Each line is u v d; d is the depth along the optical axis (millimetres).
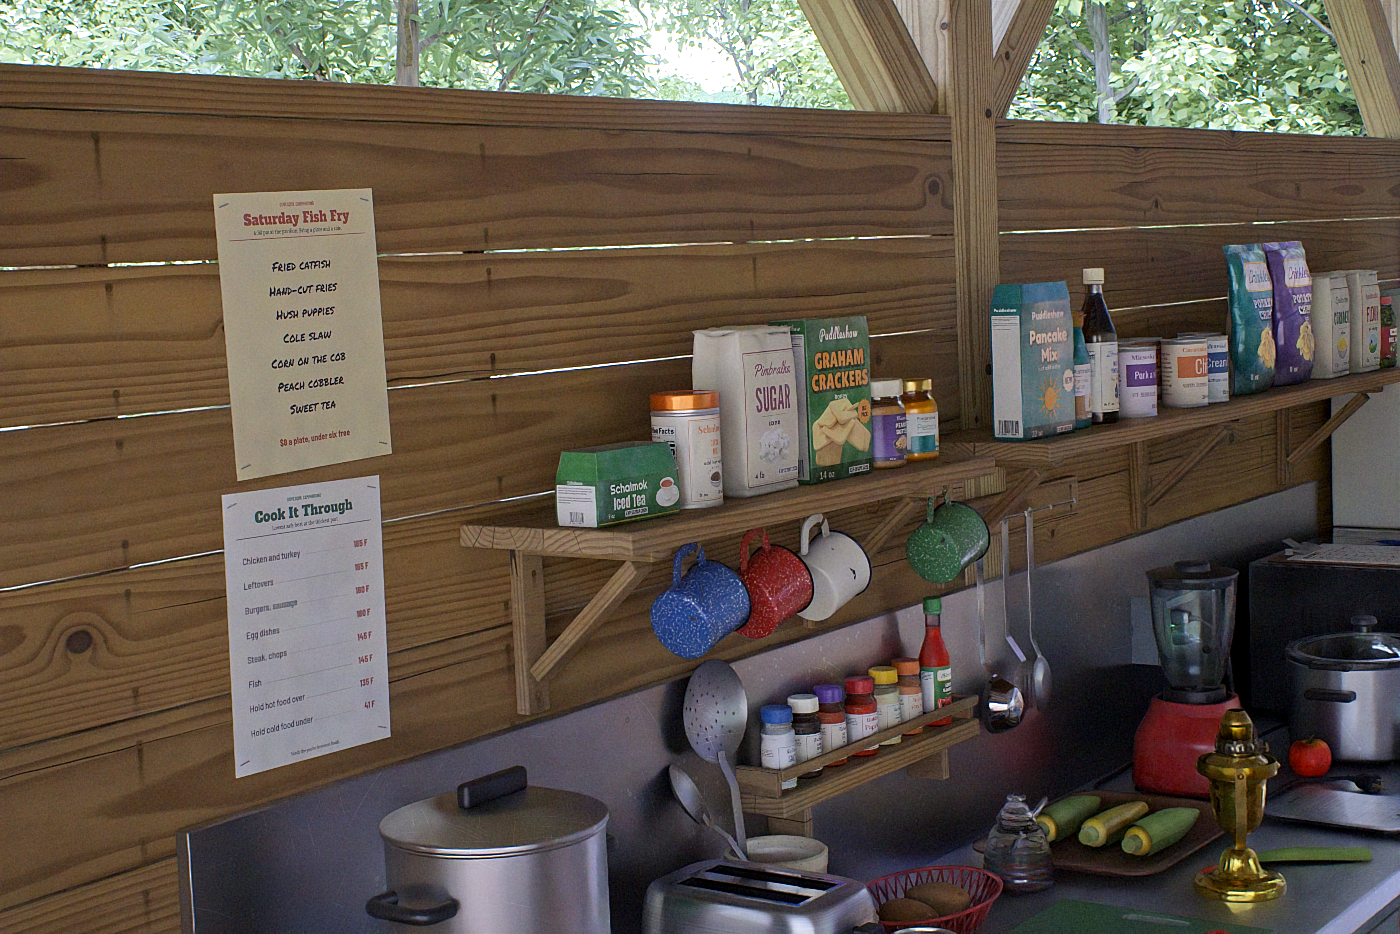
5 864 1904
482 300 2397
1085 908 2917
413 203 2305
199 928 2059
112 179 1982
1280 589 4042
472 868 1949
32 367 1915
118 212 1988
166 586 2043
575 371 2533
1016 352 3042
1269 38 44058
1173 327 3929
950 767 3246
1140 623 3751
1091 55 43981
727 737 2737
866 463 2704
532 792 2066
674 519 2330
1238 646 4160
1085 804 3332
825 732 2891
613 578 2360
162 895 2047
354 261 2233
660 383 2668
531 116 2459
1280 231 4346
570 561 2532
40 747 1931
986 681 3333
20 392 1906
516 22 17984
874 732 2949
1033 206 3471
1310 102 42519
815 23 3125
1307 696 3637
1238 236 4168
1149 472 3857
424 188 2318
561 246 2508
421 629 2328
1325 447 4581
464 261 2372
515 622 2445
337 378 2216
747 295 2819
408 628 2312
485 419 2406
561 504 2304
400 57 17560
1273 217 4313
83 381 1960
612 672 2602
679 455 2414
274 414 2147
